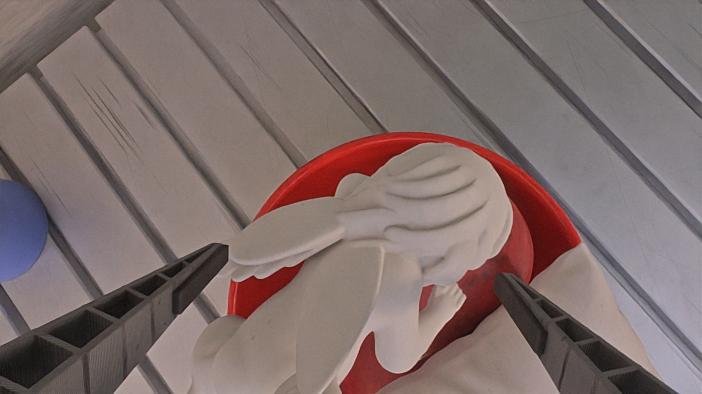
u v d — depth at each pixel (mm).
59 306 291
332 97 292
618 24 286
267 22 303
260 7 305
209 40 305
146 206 294
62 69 312
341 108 291
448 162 112
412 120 286
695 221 268
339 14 299
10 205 272
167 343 282
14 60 352
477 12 291
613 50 280
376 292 100
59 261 294
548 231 209
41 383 55
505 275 117
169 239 290
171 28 308
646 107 274
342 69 294
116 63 313
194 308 283
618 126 274
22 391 53
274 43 300
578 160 274
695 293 259
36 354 67
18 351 64
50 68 312
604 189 270
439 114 285
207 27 306
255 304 225
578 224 276
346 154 208
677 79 277
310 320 102
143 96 312
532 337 91
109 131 303
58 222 298
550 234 209
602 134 286
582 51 282
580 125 276
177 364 279
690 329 257
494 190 112
